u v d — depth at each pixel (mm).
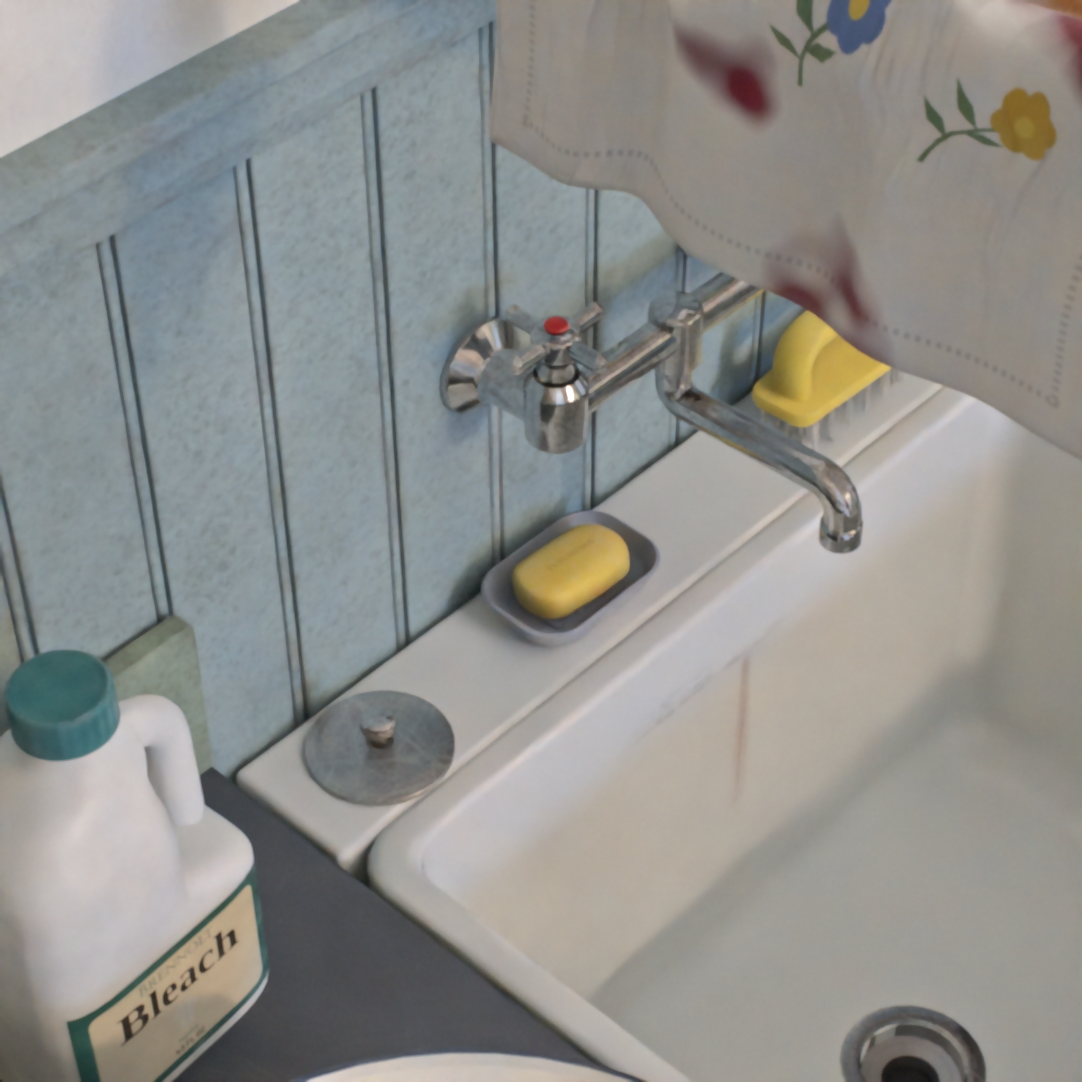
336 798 1345
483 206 1291
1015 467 1652
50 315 1082
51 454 1127
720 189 896
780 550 1490
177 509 1217
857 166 859
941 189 837
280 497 1279
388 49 1148
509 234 1317
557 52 920
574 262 1378
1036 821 1756
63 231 1046
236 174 1132
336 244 1209
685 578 1471
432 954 1224
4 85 997
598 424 1485
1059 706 1736
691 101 884
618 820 1483
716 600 1459
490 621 1445
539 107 946
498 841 1386
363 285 1242
